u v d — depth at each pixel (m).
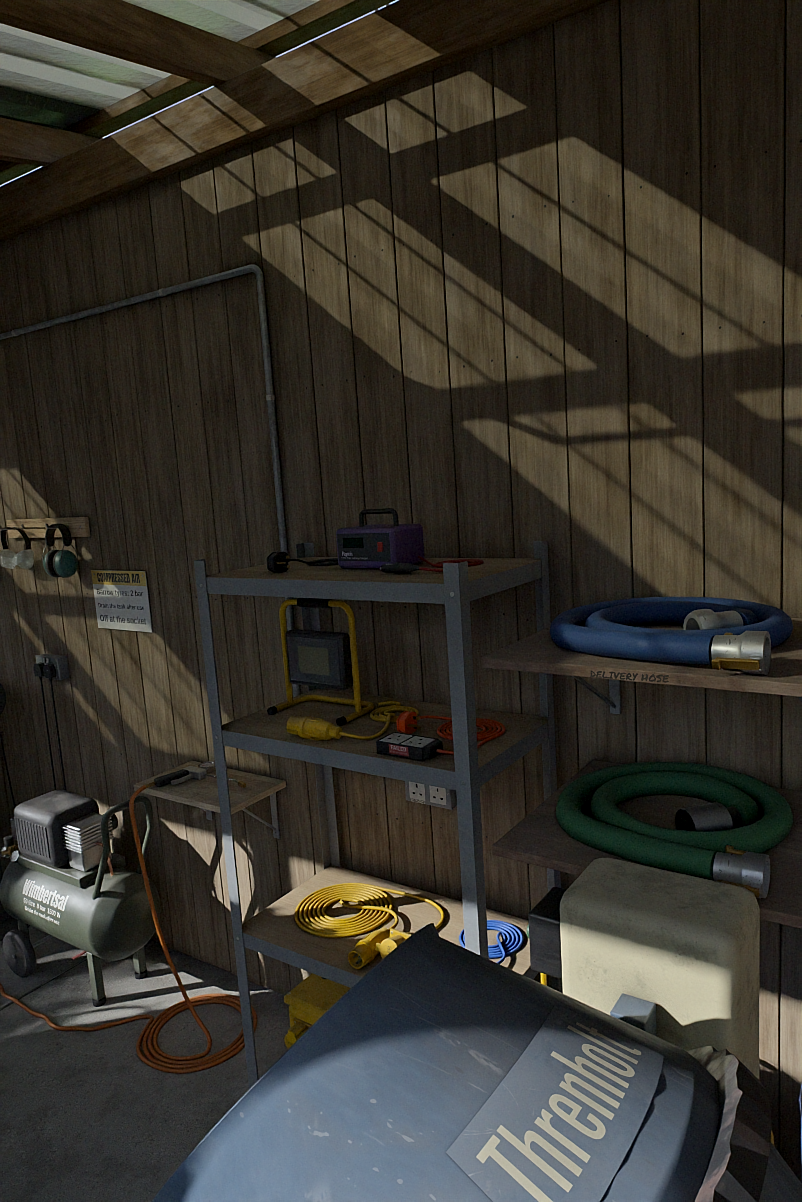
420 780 1.687
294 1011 2.187
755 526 1.643
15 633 3.283
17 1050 2.546
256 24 2.220
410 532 1.883
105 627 2.924
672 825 1.557
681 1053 0.820
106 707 3.012
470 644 1.596
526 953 1.926
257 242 2.250
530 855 1.480
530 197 1.795
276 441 2.311
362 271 2.073
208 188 2.321
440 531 2.066
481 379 1.934
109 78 2.417
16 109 2.551
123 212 2.532
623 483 1.781
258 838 2.652
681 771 1.720
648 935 1.143
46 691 3.223
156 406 2.591
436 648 2.132
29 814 2.800
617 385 1.753
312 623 2.321
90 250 2.649
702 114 1.576
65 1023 2.661
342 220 2.083
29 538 3.118
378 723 1.982
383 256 2.031
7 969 2.988
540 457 1.881
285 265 2.208
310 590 1.774
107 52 1.904
